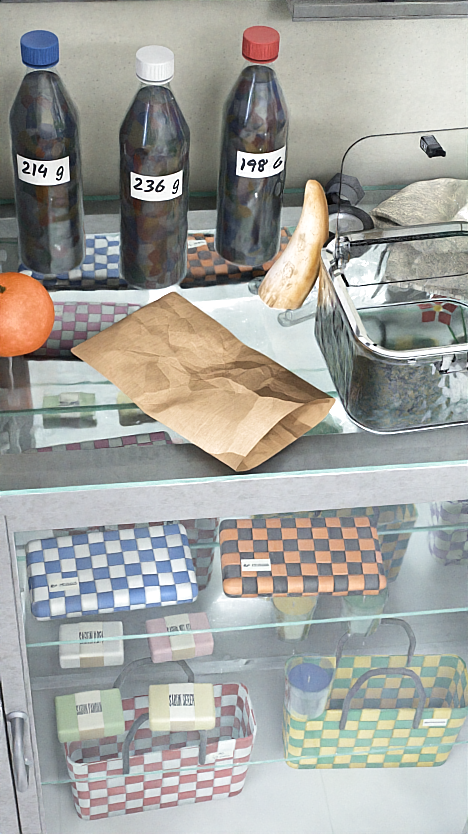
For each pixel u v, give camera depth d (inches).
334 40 48.80
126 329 45.67
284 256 46.02
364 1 46.39
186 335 45.60
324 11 45.21
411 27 48.86
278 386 43.39
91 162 51.12
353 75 49.98
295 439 42.80
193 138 51.00
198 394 43.64
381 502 43.72
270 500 42.85
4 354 44.10
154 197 44.79
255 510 43.11
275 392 43.07
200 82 49.27
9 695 48.78
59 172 45.00
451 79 50.71
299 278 45.79
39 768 53.22
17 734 49.20
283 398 42.72
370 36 48.89
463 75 50.65
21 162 44.83
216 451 41.60
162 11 46.99
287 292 46.38
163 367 44.53
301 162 52.51
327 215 44.77
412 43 49.35
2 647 46.57
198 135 50.93
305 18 45.31
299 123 51.18
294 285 46.06
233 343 45.97
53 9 46.35
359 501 43.53
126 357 44.55
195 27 47.63
